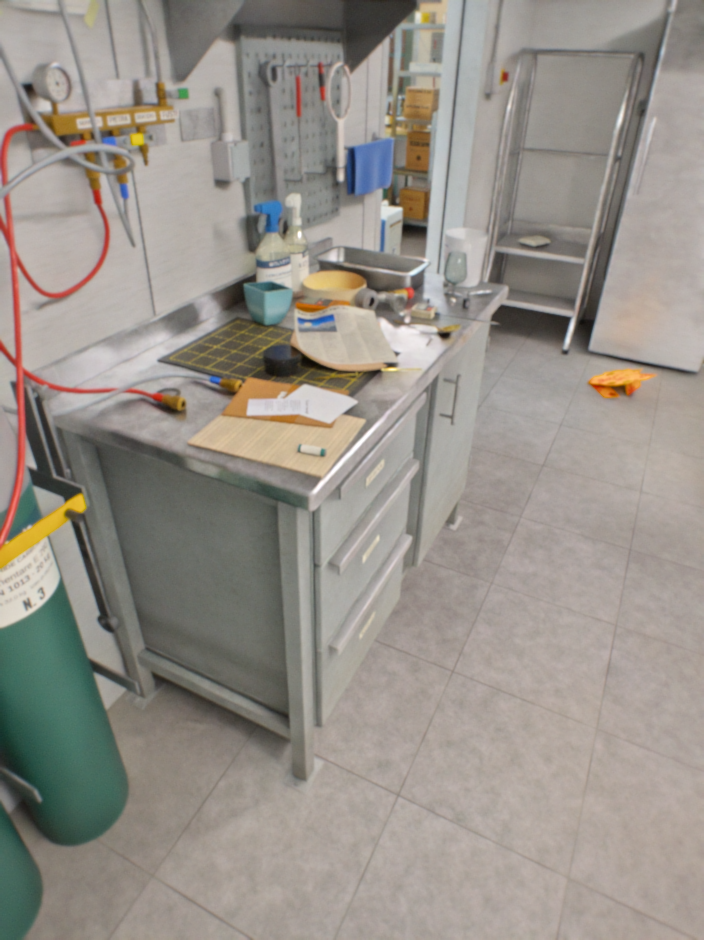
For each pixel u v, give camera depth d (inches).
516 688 68.29
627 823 56.42
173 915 49.54
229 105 57.26
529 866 53.23
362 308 63.67
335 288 69.49
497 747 62.40
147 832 54.78
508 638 74.13
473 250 69.35
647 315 133.69
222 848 53.85
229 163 56.52
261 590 49.60
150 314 55.32
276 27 59.05
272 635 52.06
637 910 50.59
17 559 37.58
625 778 59.98
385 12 68.33
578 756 61.78
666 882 52.38
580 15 134.31
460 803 57.63
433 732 63.63
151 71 48.29
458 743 62.67
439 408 63.04
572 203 153.21
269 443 42.25
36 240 43.33
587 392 128.94
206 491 46.53
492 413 120.38
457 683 68.66
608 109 140.45
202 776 59.16
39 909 49.24
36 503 39.22
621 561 85.93
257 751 61.43
